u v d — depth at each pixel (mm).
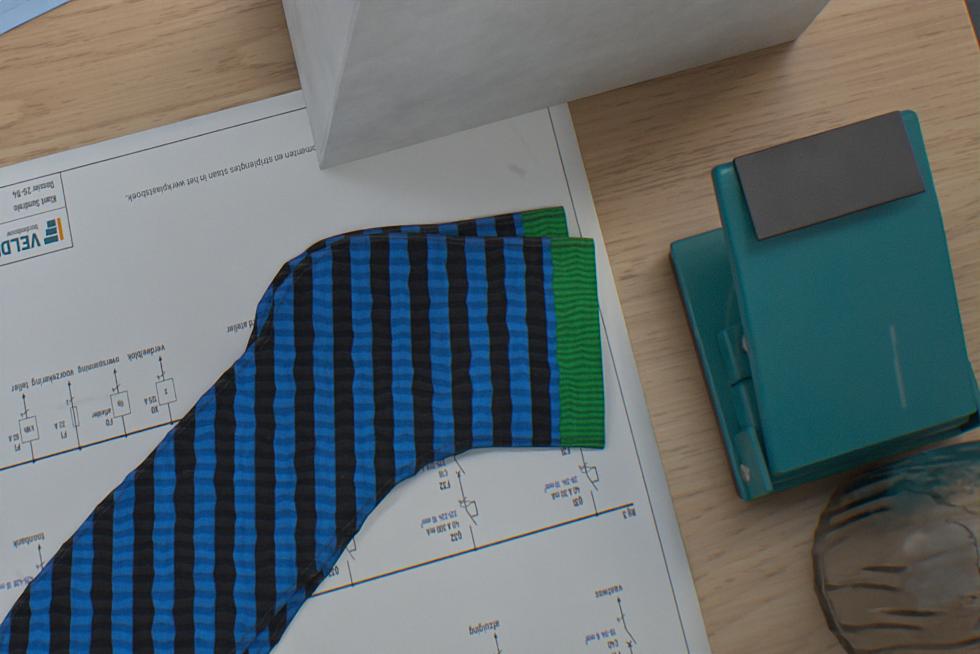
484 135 813
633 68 797
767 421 732
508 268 786
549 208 801
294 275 783
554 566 757
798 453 733
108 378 778
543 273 786
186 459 760
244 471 758
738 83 823
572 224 801
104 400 775
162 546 749
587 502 765
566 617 750
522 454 771
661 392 780
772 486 734
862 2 835
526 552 758
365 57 680
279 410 765
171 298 789
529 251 789
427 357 774
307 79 791
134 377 778
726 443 763
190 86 819
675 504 765
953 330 739
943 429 751
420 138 803
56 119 813
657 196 806
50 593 744
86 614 740
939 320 739
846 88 822
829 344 734
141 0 831
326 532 751
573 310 781
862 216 737
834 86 823
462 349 775
